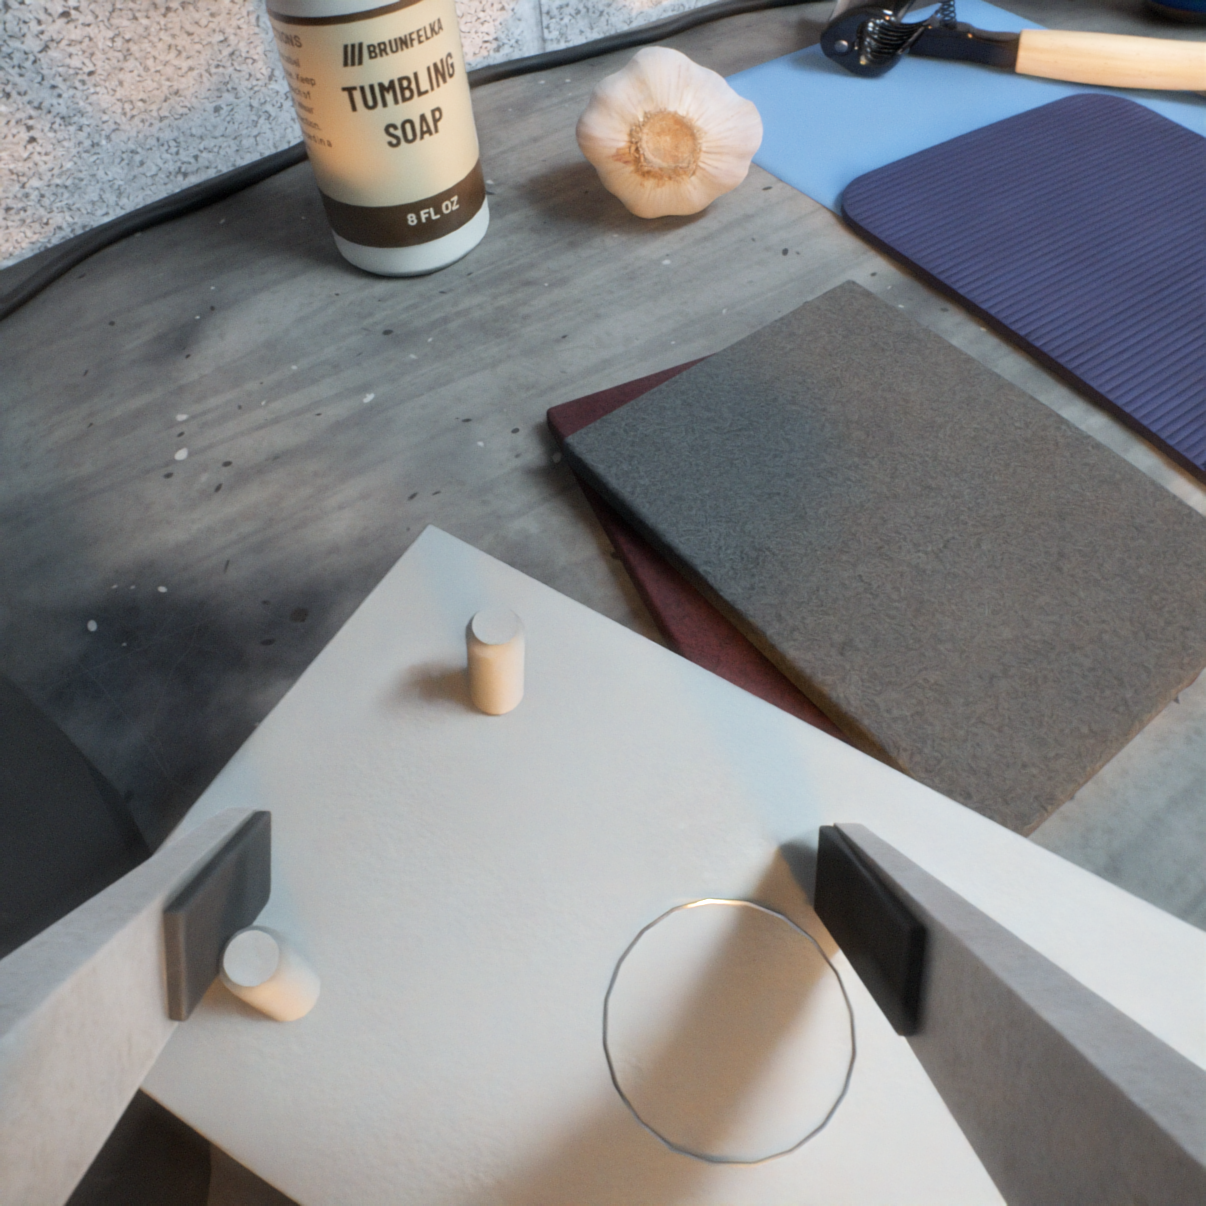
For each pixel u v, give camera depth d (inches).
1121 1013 2.83
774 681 8.68
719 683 5.68
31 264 14.40
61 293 13.80
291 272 13.59
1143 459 10.46
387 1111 4.37
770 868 5.12
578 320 12.51
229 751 9.02
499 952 4.79
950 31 15.70
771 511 9.43
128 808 8.72
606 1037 4.61
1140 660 8.15
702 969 4.82
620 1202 4.24
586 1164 4.32
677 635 9.05
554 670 5.64
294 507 10.84
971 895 5.13
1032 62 15.48
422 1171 4.24
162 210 14.51
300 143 15.30
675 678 5.67
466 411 11.62
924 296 12.35
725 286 12.73
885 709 8.04
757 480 9.68
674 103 12.15
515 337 12.39
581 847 5.10
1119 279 12.09
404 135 11.59
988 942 3.44
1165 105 15.18
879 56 15.93
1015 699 8.02
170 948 3.59
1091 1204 2.44
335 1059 4.47
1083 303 11.82
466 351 12.29
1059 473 9.48
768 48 16.84
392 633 5.68
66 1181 2.71
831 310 11.20
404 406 11.74
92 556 10.61
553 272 13.17
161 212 14.51
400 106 11.30
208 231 14.43
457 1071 4.49
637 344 12.15
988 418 9.99
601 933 4.88
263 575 10.28
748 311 12.39
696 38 17.24
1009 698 8.03
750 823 5.24
